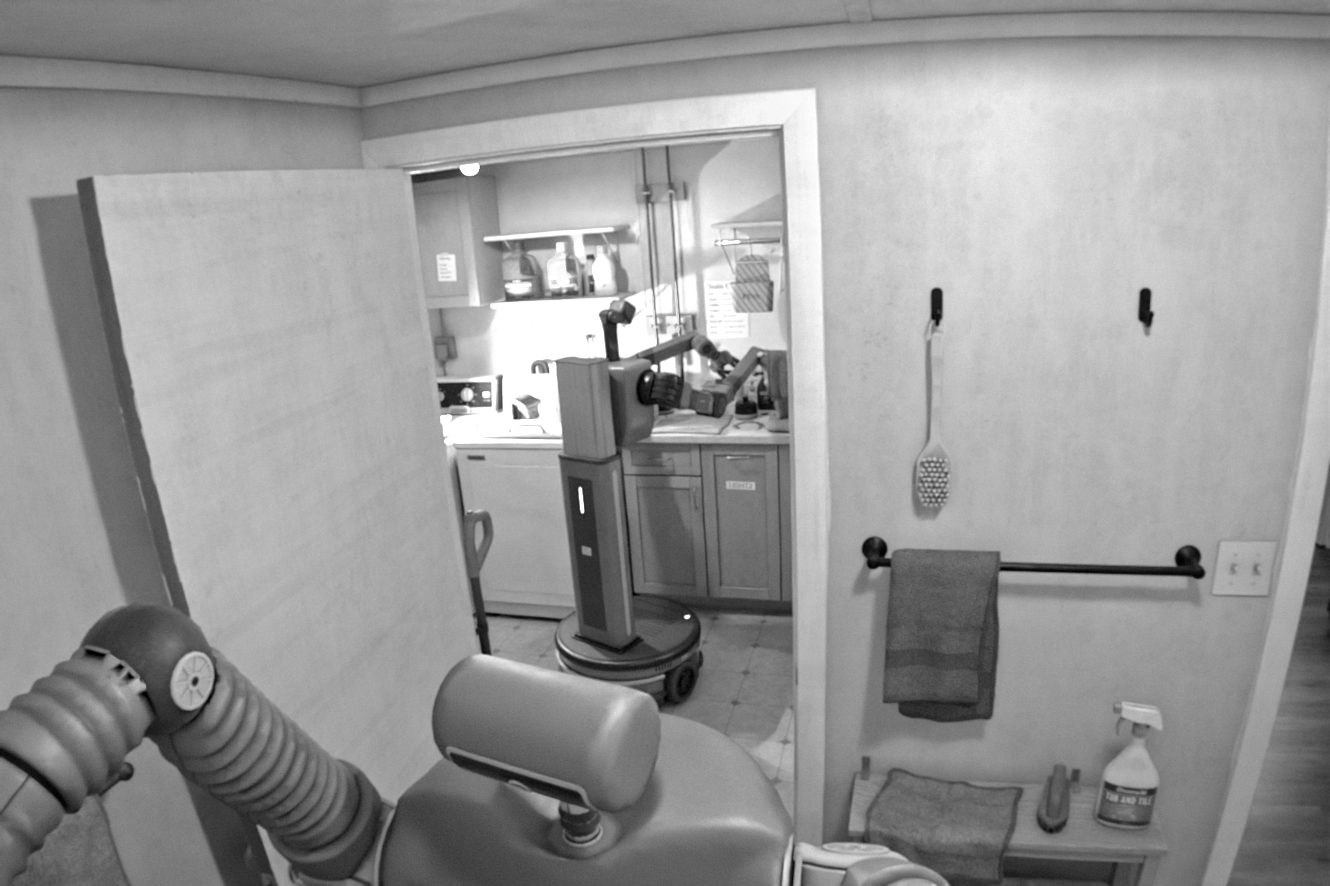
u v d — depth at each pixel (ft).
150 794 3.928
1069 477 5.034
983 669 5.259
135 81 3.664
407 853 2.948
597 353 14.520
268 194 4.194
